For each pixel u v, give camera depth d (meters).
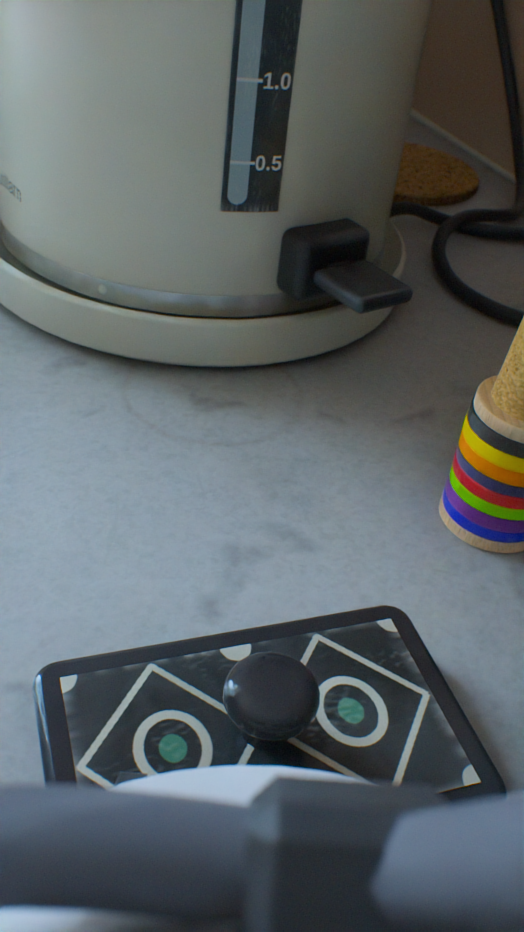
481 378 0.335
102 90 0.266
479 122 0.553
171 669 0.191
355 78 0.276
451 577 0.244
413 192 0.475
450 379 0.332
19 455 0.266
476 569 0.248
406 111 0.314
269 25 0.252
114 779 0.169
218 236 0.291
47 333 0.325
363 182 0.306
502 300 0.393
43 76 0.273
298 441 0.288
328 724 0.184
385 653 0.202
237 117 0.267
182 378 0.311
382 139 0.303
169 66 0.257
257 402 0.304
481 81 0.545
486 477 0.241
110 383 0.303
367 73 0.278
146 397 0.299
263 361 0.314
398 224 0.452
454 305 0.383
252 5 0.248
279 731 0.166
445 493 0.261
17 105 0.288
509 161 0.531
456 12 0.559
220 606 0.226
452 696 0.195
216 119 0.267
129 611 0.221
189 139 0.270
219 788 0.087
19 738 0.189
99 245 0.297
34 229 0.311
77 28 0.258
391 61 0.284
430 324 0.366
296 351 0.318
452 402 0.319
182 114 0.265
